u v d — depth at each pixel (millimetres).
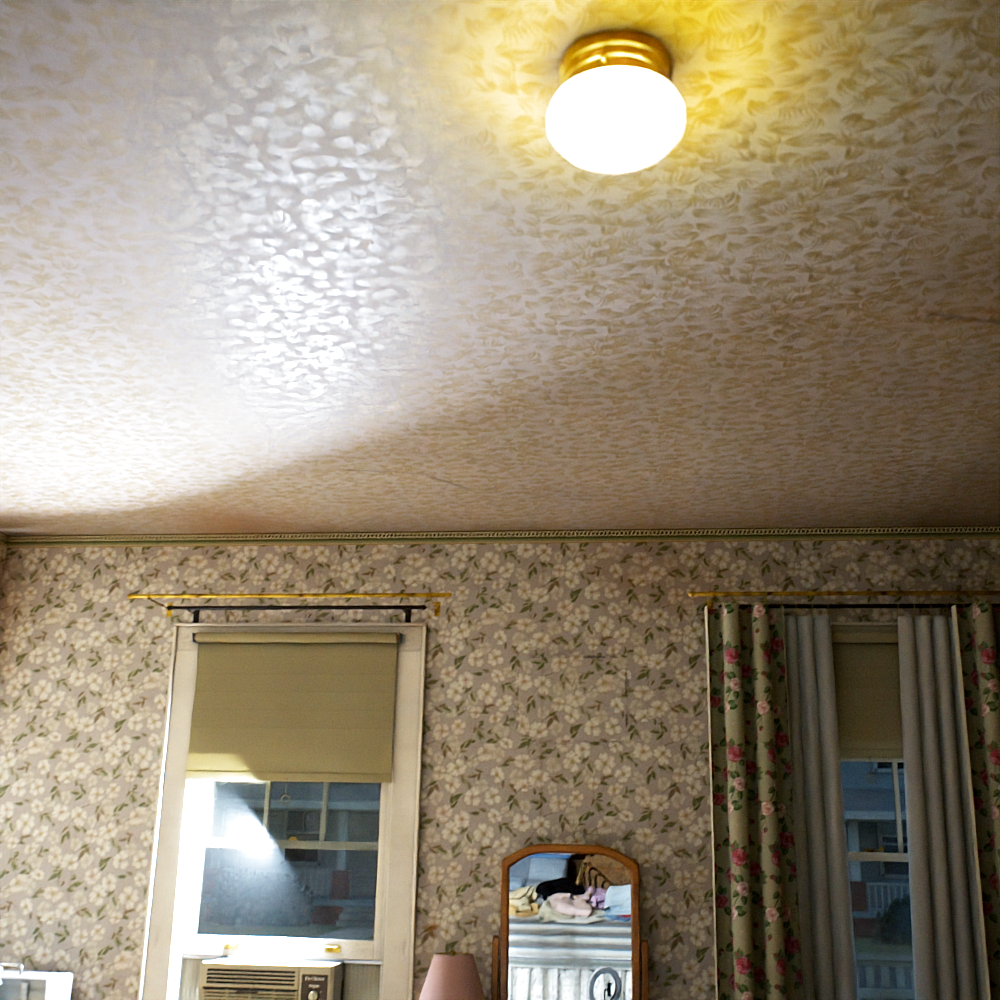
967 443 3697
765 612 4353
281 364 3189
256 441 3814
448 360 3140
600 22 1836
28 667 4911
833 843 4253
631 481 4153
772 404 3405
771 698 4270
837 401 3372
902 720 4361
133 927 4561
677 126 1875
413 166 2239
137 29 1874
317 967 4298
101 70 1976
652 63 1868
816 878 4233
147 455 3977
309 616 4834
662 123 1847
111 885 4616
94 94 2041
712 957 4294
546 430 3657
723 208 2364
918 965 4127
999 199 2311
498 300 2786
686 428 3615
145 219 2452
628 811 4472
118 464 4080
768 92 1998
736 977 4015
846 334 2932
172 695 4786
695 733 4525
